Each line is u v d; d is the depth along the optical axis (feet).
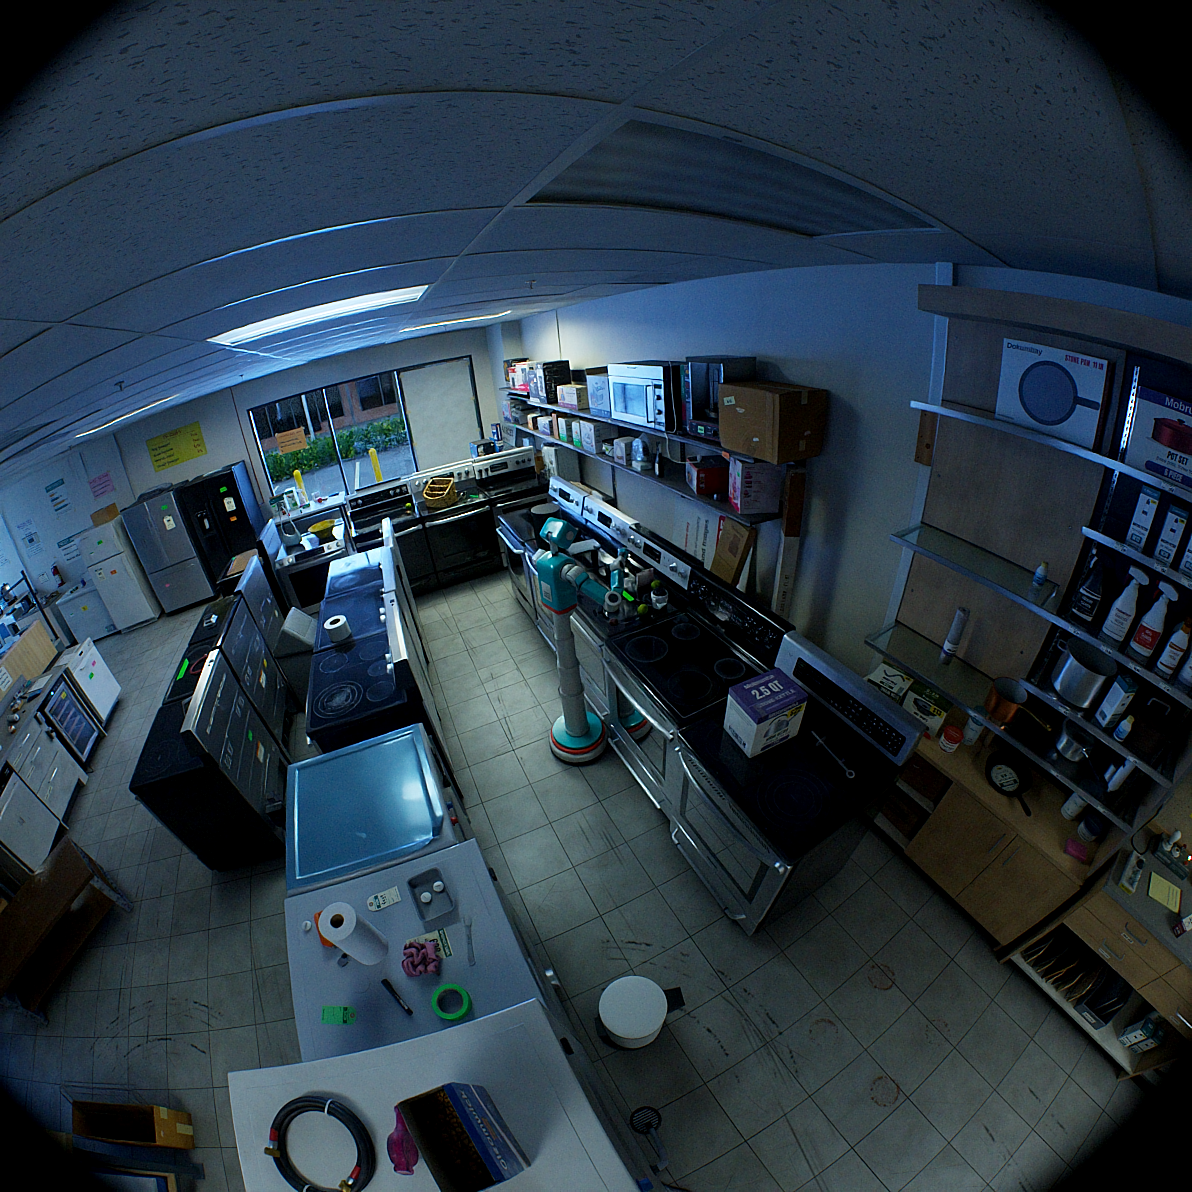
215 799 6.365
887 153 1.690
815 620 9.247
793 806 5.013
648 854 7.601
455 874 4.474
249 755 7.516
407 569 15.909
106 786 8.680
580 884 7.210
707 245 5.238
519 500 16.490
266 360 11.267
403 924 3.933
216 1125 2.783
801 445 7.258
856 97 1.176
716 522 11.297
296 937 3.674
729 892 6.111
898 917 5.584
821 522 8.348
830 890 6.359
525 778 9.387
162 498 15.306
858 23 0.661
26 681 8.368
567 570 7.559
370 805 5.321
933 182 1.912
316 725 6.948
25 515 13.184
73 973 4.040
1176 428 1.906
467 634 14.251
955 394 4.795
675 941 6.120
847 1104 3.302
